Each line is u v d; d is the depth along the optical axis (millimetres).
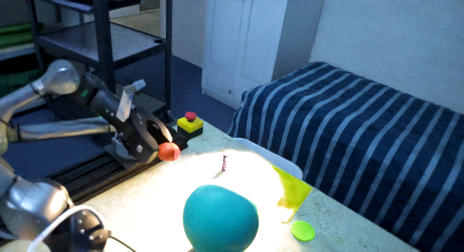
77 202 858
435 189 1459
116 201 893
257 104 1997
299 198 963
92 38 2107
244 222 689
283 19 2188
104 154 995
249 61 2512
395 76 2377
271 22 2266
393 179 1573
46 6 2645
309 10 2408
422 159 1525
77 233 459
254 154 1124
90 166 941
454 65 2104
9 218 433
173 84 3138
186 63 3593
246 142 2012
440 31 2092
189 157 1078
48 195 460
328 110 1827
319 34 2660
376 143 1631
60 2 1697
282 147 1955
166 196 925
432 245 1536
